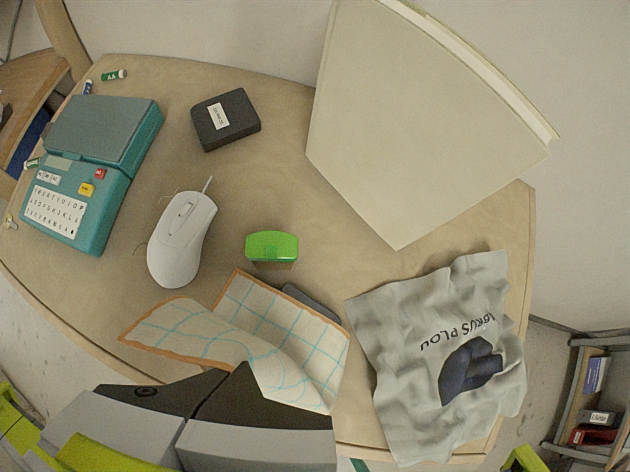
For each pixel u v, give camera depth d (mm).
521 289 317
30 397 690
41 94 264
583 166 277
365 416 254
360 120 198
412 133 167
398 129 174
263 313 251
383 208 259
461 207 178
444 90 125
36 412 657
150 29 285
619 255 396
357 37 141
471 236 323
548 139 108
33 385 722
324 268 288
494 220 336
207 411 65
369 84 164
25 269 227
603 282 537
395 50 129
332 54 168
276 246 213
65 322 231
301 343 248
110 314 241
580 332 1123
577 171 292
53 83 282
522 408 1052
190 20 270
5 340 726
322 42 279
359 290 287
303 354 245
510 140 114
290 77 349
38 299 229
